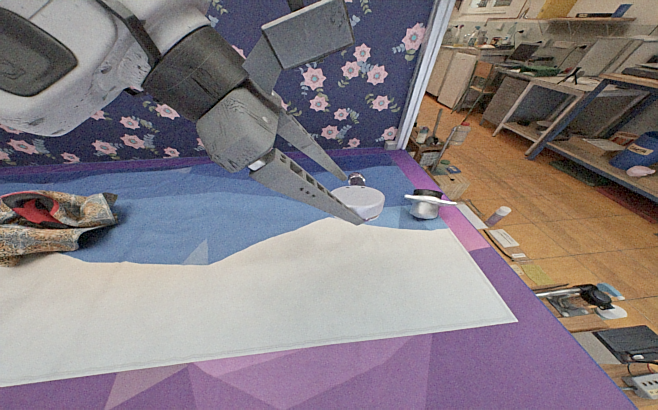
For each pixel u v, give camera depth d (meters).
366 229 0.430
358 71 0.508
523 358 0.268
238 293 0.331
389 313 0.308
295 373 0.257
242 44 0.441
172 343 0.280
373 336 0.286
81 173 0.588
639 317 1.076
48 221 0.379
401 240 0.409
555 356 0.269
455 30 3.915
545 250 1.387
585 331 0.668
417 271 0.359
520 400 0.238
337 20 0.105
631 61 1.704
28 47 0.077
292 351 0.274
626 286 1.200
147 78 0.112
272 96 0.174
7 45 0.075
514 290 0.334
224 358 0.268
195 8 0.109
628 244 1.422
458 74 3.191
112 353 0.272
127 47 0.097
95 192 0.523
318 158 0.245
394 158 0.649
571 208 1.691
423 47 0.473
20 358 0.268
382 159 0.643
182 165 0.619
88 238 0.414
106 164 0.625
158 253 0.387
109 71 0.103
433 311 0.310
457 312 0.309
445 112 3.406
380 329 0.292
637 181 1.563
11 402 0.238
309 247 0.397
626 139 1.892
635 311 1.098
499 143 2.565
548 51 2.542
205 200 0.500
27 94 0.079
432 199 0.402
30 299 0.321
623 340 0.564
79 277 0.352
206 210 0.474
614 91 1.787
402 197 0.507
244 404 0.236
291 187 0.143
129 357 0.269
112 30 0.085
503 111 2.580
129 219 0.453
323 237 0.415
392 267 0.365
